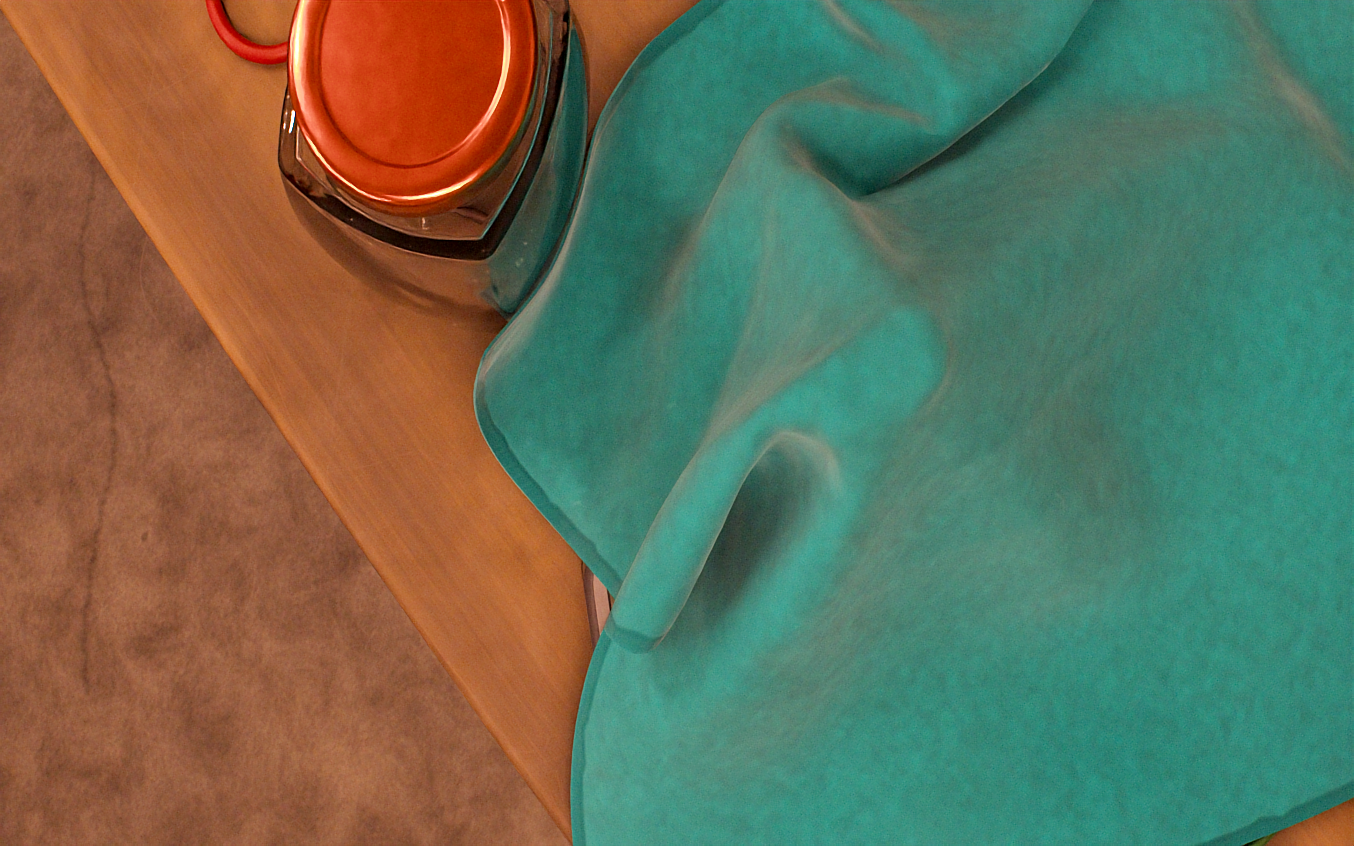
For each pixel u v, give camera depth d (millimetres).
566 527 477
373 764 1338
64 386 1370
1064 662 476
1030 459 431
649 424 468
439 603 480
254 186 493
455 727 1343
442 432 485
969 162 466
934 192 460
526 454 482
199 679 1343
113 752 1334
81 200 1389
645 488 462
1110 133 468
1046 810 473
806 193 425
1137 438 472
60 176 1391
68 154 1393
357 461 484
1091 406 456
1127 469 469
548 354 485
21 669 1341
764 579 419
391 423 486
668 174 494
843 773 469
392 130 388
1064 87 484
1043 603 464
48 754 1333
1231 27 492
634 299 485
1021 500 433
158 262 1383
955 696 468
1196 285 476
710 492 402
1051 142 466
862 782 470
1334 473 480
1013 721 474
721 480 400
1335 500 479
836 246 411
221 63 498
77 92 496
